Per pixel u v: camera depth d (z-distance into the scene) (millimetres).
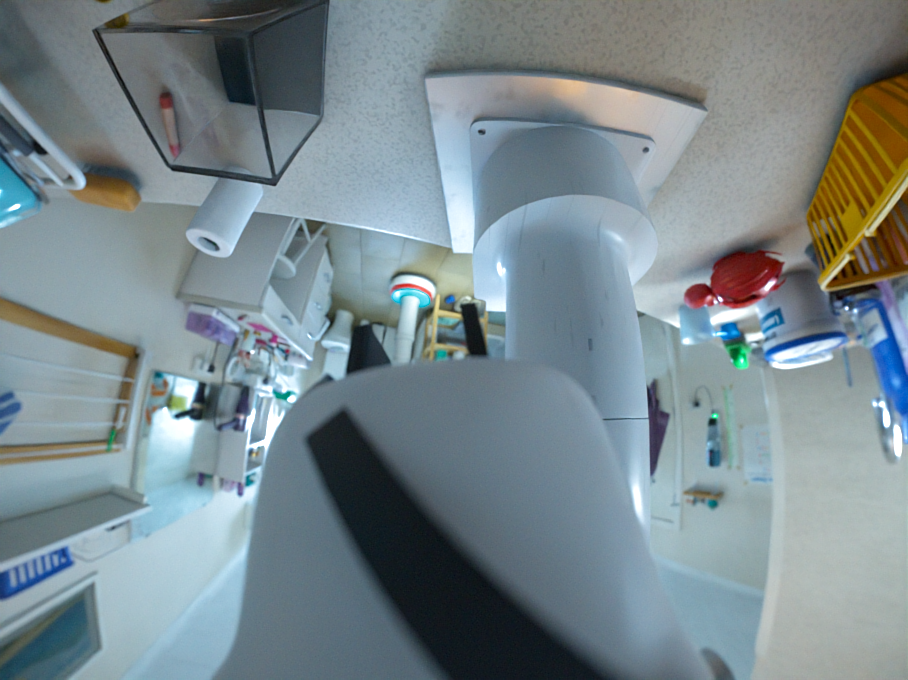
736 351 388
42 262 200
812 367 479
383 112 133
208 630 539
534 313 120
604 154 114
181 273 716
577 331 105
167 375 688
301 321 1370
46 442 215
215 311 768
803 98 55
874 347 150
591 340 102
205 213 141
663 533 1511
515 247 140
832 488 331
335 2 67
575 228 119
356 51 94
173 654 348
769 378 628
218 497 1036
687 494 1362
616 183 105
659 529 1559
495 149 147
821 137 66
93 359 372
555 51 90
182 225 657
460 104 121
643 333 2249
